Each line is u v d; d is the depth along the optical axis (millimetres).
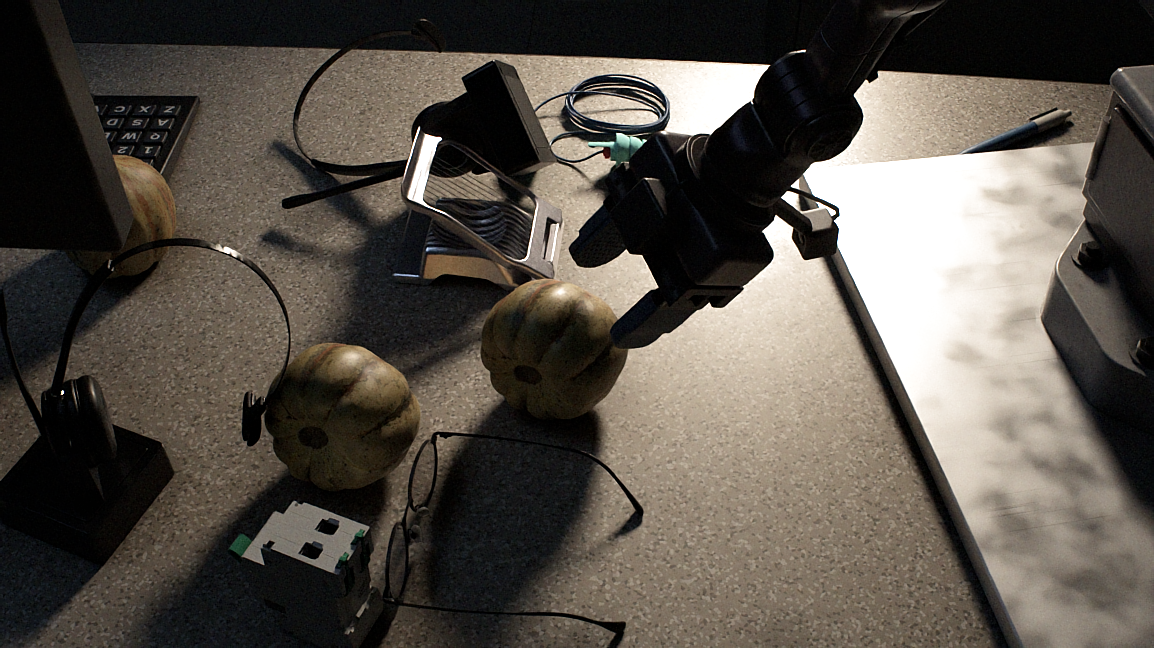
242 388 954
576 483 897
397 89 1217
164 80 1227
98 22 3046
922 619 822
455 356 979
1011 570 826
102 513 836
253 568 773
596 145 1121
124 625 811
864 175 1106
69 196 837
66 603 821
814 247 878
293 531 758
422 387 957
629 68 1245
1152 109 880
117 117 1162
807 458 914
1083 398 930
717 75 1238
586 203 1104
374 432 838
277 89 1217
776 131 765
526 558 853
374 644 806
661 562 852
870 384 963
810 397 954
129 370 965
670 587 838
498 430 929
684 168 793
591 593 835
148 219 1004
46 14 740
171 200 1034
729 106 1204
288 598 780
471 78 1026
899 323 982
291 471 864
